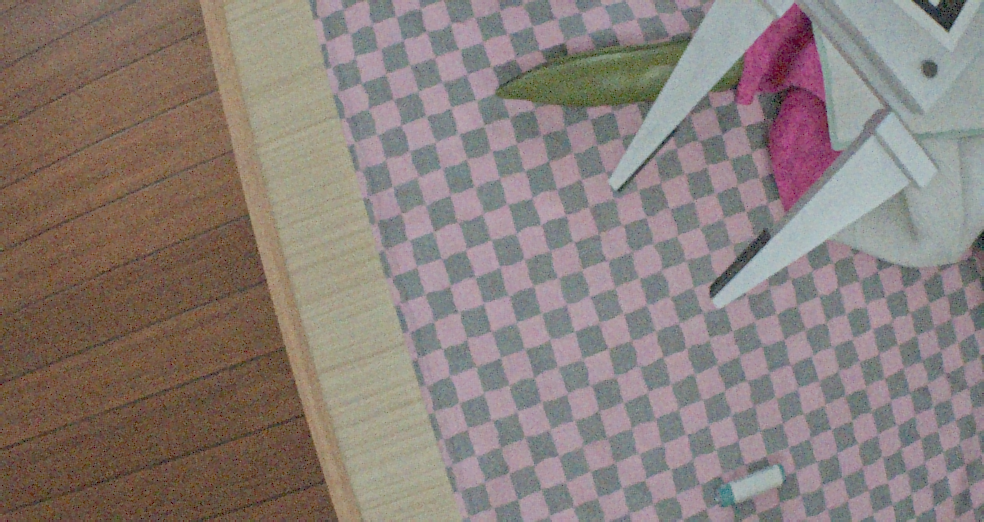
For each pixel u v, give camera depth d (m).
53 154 1.310
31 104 1.315
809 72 0.525
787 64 0.543
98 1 1.325
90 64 1.318
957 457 0.547
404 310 0.553
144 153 1.309
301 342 0.546
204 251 1.300
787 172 0.549
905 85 0.270
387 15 0.565
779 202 0.558
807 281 0.555
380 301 0.555
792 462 0.548
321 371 0.553
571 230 0.556
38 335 1.292
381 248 0.556
